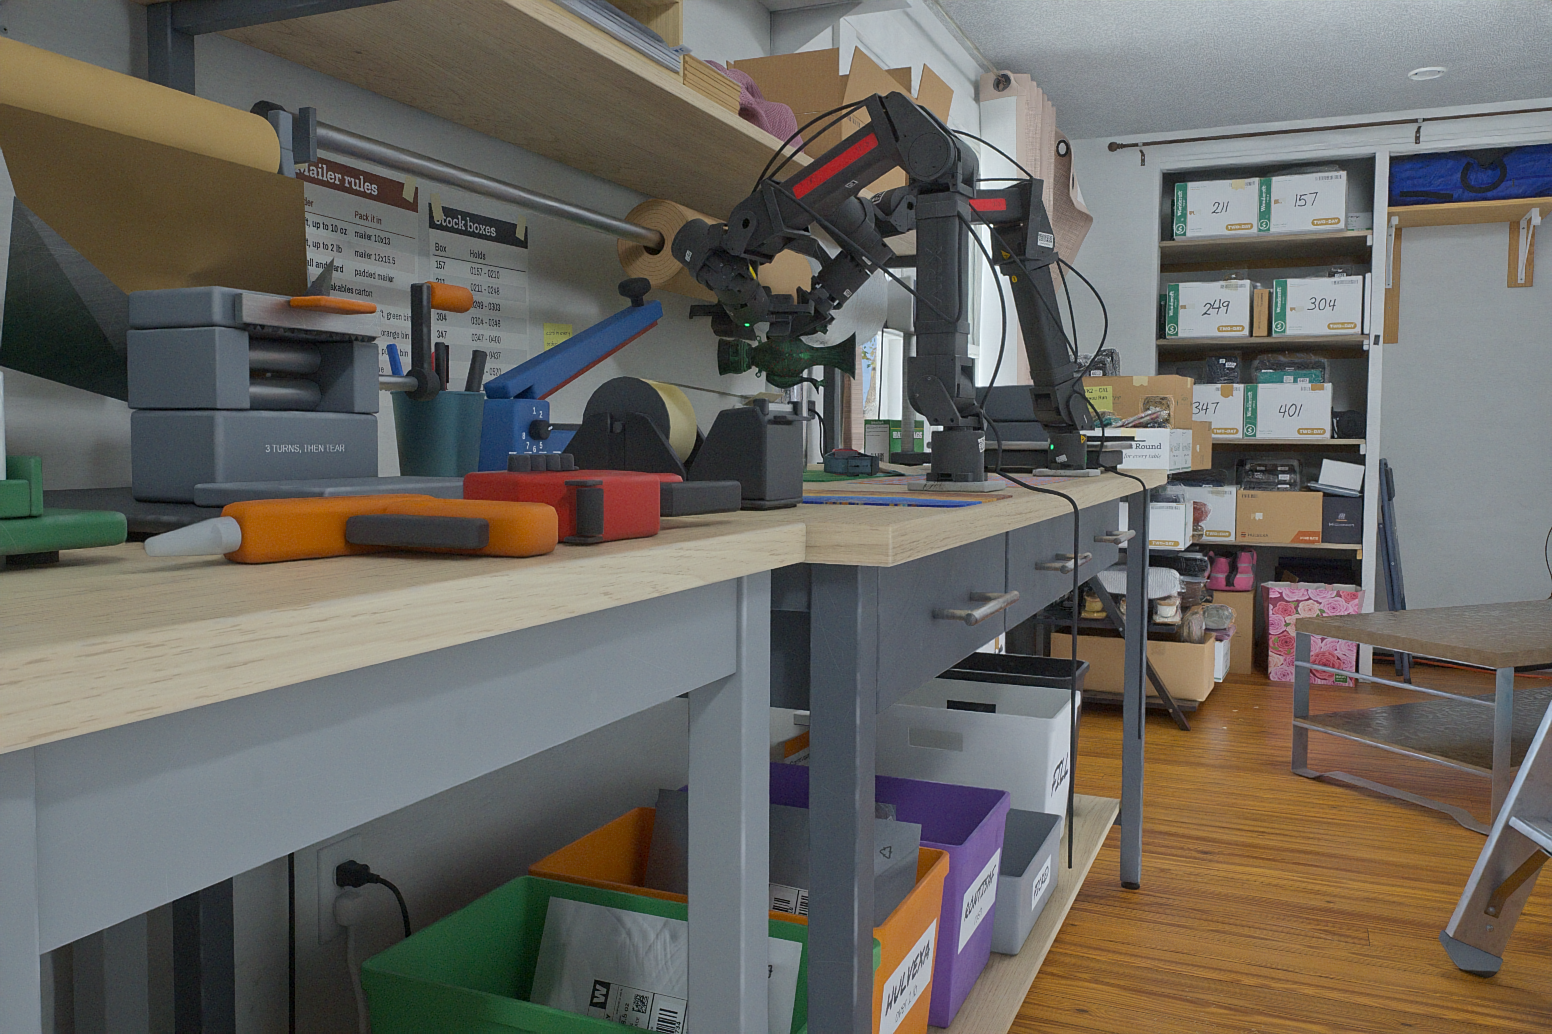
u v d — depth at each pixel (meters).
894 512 0.979
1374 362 4.652
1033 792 2.105
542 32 1.209
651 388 1.029
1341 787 3.291
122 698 0.362
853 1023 0.895
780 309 1.619
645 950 1.300
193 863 0.416
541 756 1.823
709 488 0.810
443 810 1.616
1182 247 5.003
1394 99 4.430
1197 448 4.434
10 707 0.331
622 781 2.044
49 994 1.110
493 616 0.528
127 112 0.842
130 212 0.806
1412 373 5.121
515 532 0.586
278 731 0.449
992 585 1.264
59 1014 1.119
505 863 1.747
